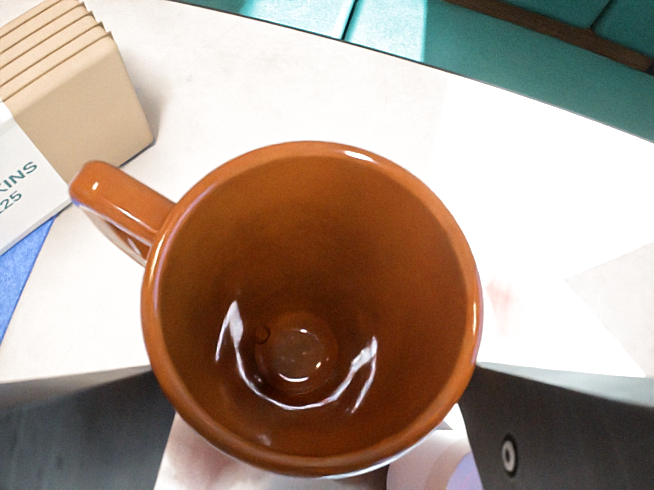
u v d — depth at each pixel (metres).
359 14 0.707
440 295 0.130
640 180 0.308
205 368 0.130
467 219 0.286
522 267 0.279
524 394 0.084
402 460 0.219
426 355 0.129
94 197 0.119
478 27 0.725
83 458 0.072
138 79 0.300
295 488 0.231
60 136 0.220
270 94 0.304
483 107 0.315
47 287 0.253
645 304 0.278
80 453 0.071
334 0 0.713
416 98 0.312
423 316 0.138
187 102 0.297
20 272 0.251
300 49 0.318
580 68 0.717
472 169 0.298
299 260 0.178
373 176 0.129
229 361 0.164
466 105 0.314
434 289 0.133
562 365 0.262
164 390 0.104
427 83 0.317
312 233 0.161
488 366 0.107
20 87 0.191
